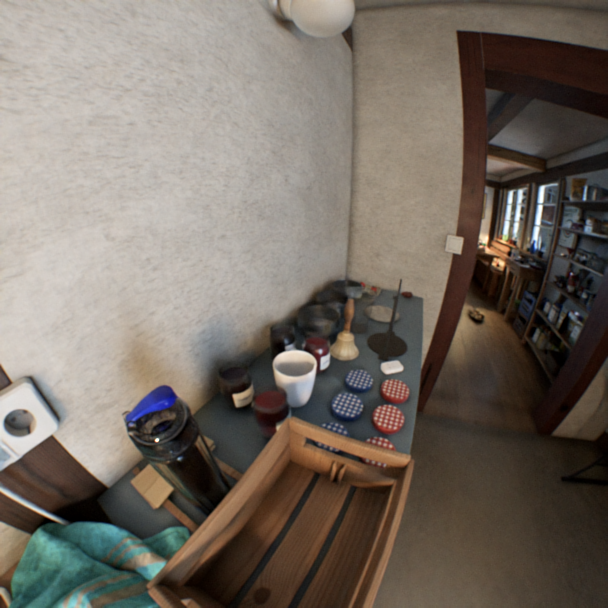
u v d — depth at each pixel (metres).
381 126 0.866
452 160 0.789
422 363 1.231
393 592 0.418
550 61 0.324
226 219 0.411
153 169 0.249
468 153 0.738
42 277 0.150
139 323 0.290
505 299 2.785
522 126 1.263
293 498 0.272
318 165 0.695
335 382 0.527
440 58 0.571
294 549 0.196
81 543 0.113
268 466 0.256
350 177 1.014
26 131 0.086
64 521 0.124
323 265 0.917
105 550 0.126
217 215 0.388
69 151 0.137
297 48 0.405
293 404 0.444
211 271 0.408
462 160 0.767
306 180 0.648
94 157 0.168
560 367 1.215
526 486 0.674
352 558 0.181
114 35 0.105
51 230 0.149
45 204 0.134
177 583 0.103
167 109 0.225
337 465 0.276
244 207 0.446
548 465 0.722
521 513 0.555
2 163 0.078
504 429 1.082
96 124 0.151
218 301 0.441
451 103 0.666
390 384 0.497
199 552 0.137
